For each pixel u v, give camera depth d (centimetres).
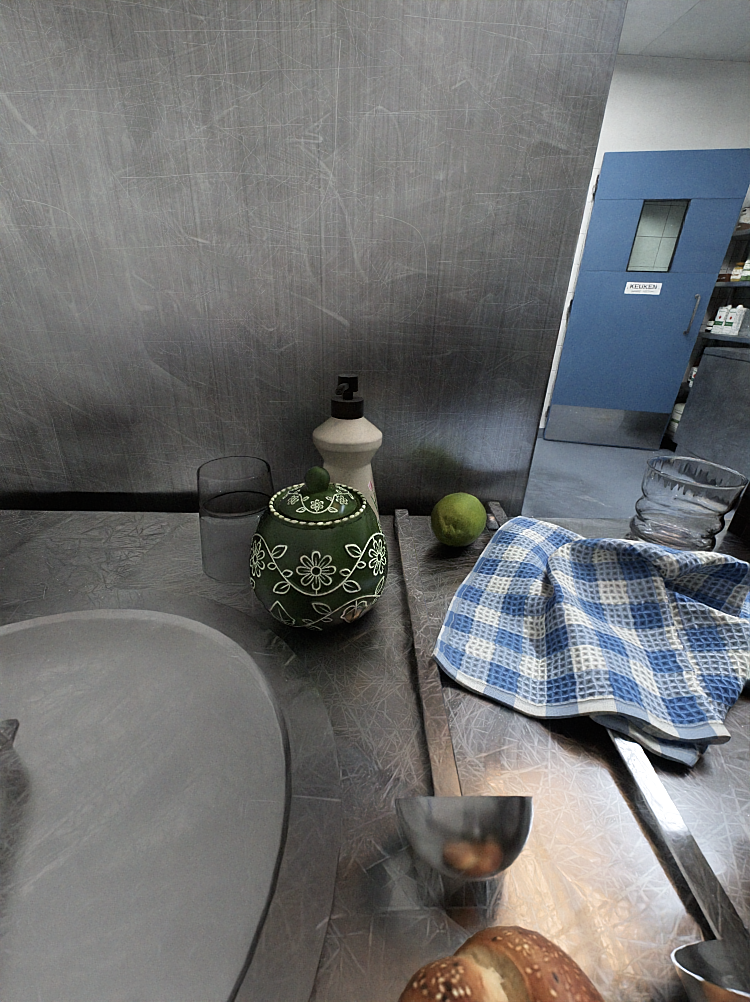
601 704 25.8
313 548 29.7
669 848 20.6
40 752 24.4
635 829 21.9
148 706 27.3
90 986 16.3
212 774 23.6
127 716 26.6
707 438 274.9
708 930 18.5
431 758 24.1
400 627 34.7
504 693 28.7
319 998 16.3
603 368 351.2
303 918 17.8
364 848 20.8
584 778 24.2
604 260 320.8
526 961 15.2
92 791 22.6
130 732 25.7
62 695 27.8
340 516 31.1
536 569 38.5
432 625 35.0
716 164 285.1
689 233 303.1
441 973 15.2
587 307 335.8
